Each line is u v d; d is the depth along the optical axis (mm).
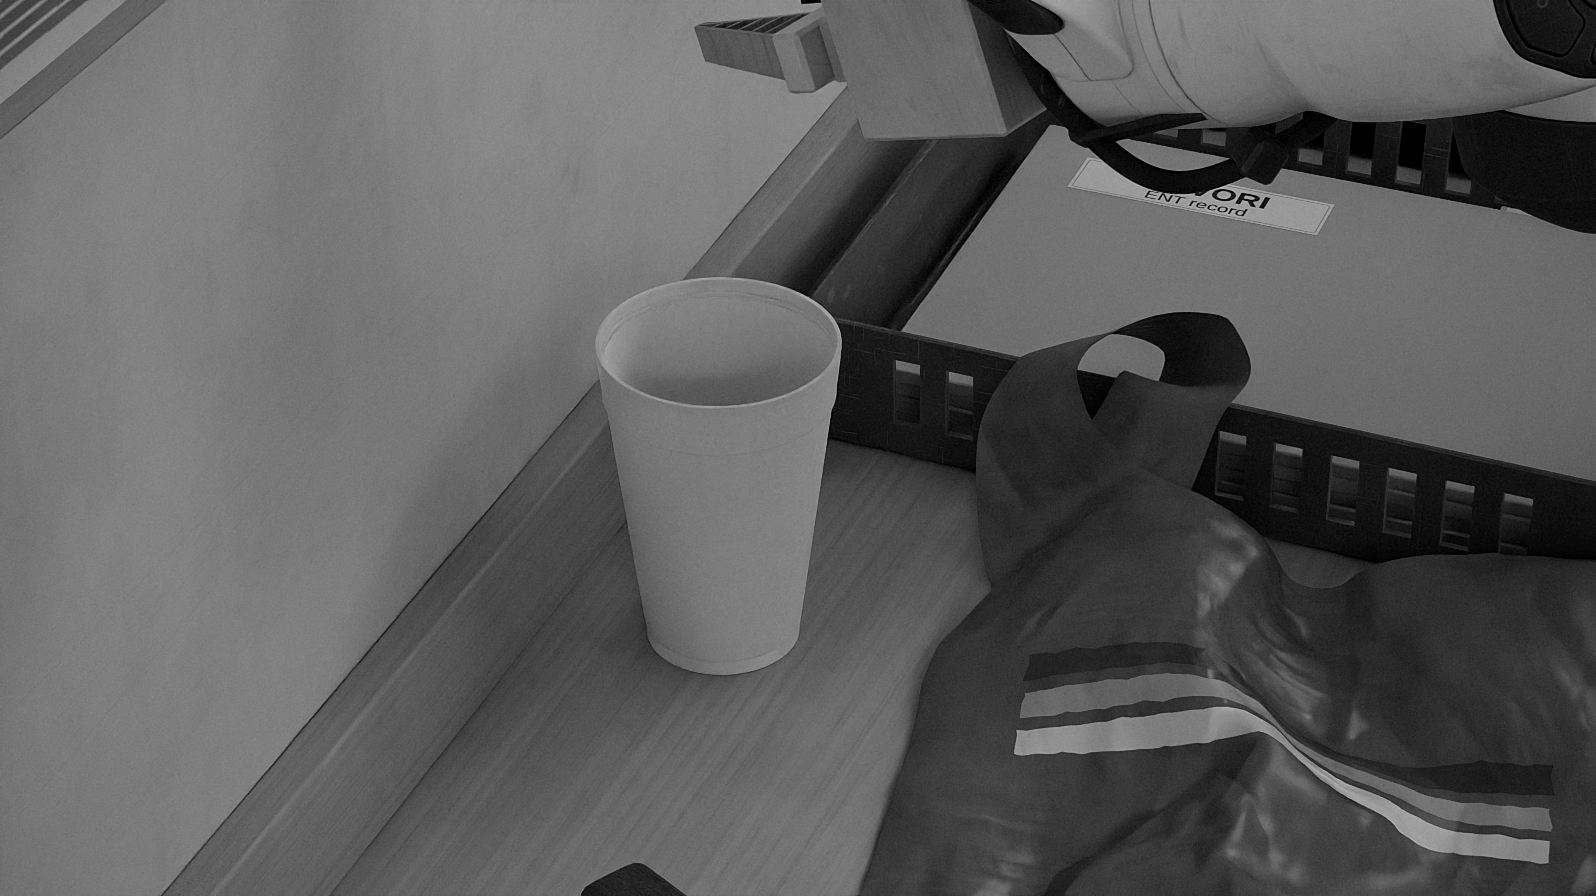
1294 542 1625
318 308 1367
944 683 1528
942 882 1441
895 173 1877
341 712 1435
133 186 1227
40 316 1190
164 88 1232
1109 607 1521
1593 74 1080
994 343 1699
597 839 1468
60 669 1249
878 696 1541
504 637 1543
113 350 1237
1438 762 1496
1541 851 1456
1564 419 1648
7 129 1123
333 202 1360
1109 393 1612
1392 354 1691
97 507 1249
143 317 1251
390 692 1451
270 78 1297
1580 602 1532
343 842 1440
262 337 1332
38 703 1241
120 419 1251
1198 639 1497
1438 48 1075
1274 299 1729
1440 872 1447
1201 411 1595
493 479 1545
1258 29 1112
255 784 1402
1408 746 1506
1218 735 1456
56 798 1265
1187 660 1486
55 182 1182
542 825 1475
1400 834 1454
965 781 1474
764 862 1456
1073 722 1486
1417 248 1765
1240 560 1552
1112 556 1550
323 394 1385
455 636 1497
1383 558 1610
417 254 1434
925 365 1647
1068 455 1592
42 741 1248
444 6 1410
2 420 1183
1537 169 1185
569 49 1524
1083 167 1827
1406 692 1524
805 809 1482
